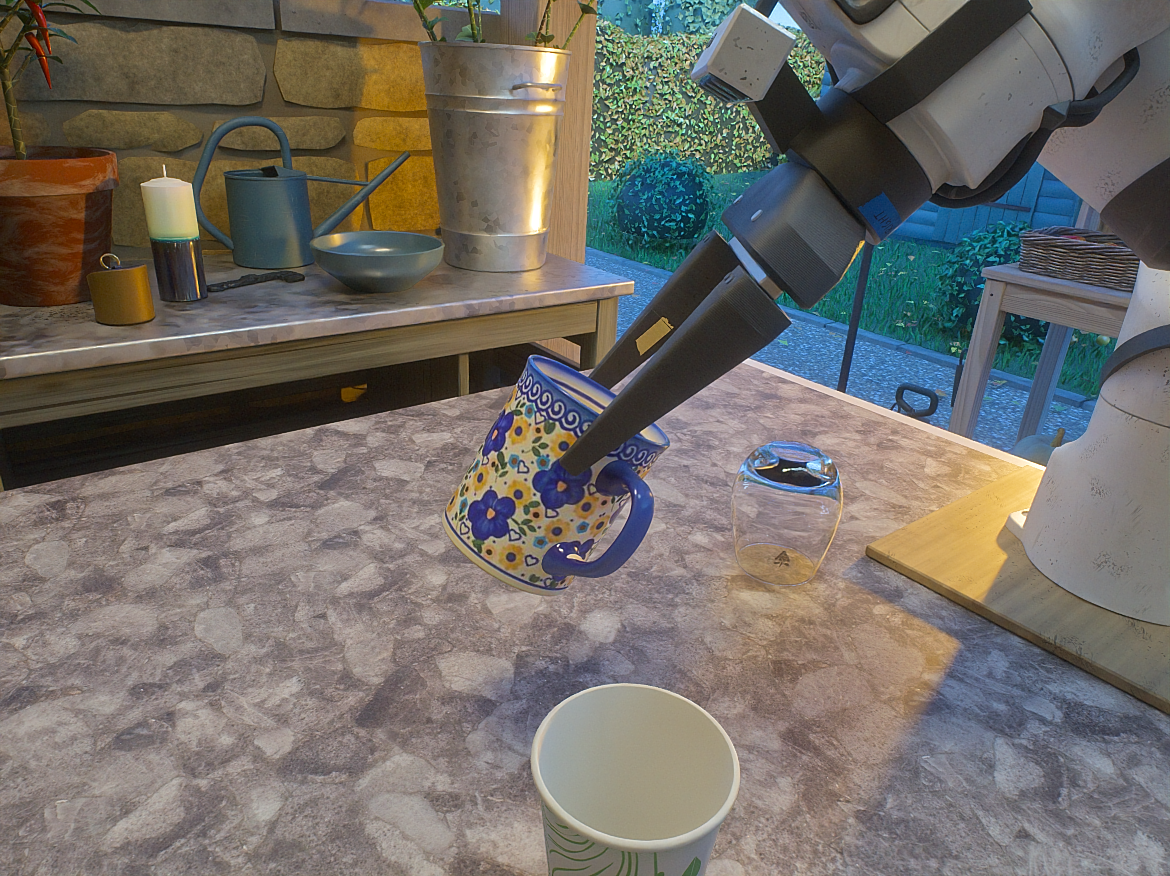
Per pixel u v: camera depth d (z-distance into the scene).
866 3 0.289
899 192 0.318
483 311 1.113
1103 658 0.524
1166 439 0.536
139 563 0.587
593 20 1.415
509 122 1.155
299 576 0.582
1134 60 0.322
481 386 1.646
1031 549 0.637
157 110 1.190
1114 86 0.311
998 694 0.502
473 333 1.144
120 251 1.226
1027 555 0.640
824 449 0.842
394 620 0.540
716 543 0.654
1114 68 0.336
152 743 0.432
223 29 1.196
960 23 0.280
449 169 1.205
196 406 1.335
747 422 0.901
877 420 0.927
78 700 0.458
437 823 0.394
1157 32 0.301
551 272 1.286
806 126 0.326
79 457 1.255
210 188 1.261
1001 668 0.526
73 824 0.384
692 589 0.592
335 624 0.533
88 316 0.937
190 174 1.238
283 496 0.691
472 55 1.110
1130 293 1.557
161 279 1.001
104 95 1.138
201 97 1.210
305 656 0.502
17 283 0.941
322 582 0.577
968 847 0.397
